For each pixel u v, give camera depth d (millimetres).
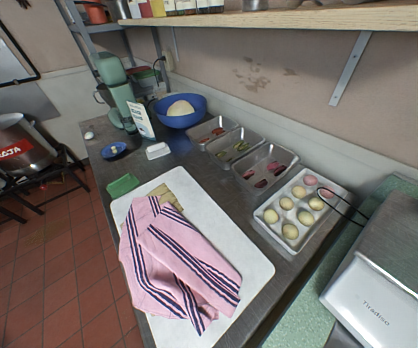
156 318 349
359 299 286
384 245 306
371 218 418
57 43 1437
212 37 744
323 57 453
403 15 181
